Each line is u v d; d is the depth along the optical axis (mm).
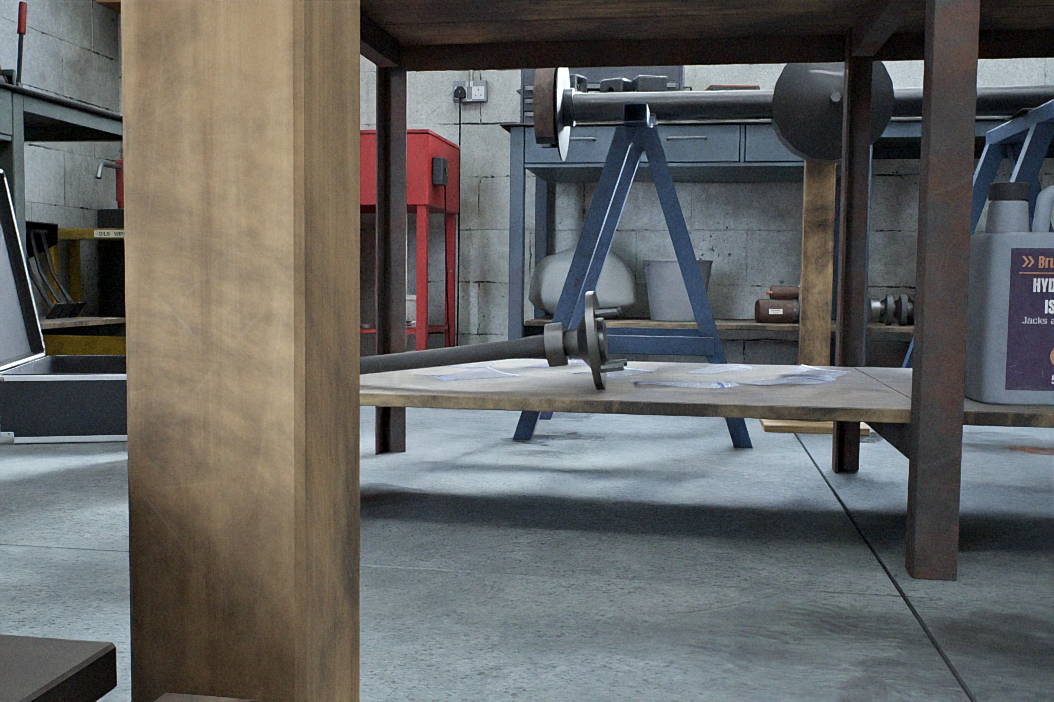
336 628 421
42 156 4174
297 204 375
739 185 4305
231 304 380
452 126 4482
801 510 1634
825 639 1048
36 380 2169
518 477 1877
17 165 2998
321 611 403
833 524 1543
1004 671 967
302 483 382
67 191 4343
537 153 3709
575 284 2266
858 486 1830
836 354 1969
